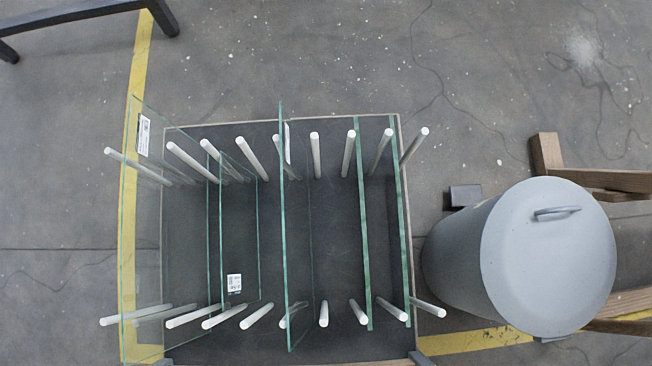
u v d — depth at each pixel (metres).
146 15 1.253
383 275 0.873
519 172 1.126
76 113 1.177
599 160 1.133
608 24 1.248
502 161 1.133
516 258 0.612
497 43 1.220
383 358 0.833
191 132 0.947
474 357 1.014
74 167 1.138
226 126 0.949
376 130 0.944
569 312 0.591
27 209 1.109
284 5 1.251
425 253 1.035
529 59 1.208
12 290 1.053
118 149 1.149
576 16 1.252
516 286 0.603
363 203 0.625
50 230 1.095
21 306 1.042
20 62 1.228
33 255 1.078
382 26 1.231
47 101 1.190
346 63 1.201
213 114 1.169
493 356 1.013
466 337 1.027
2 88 1.207
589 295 0.596
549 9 1.255
